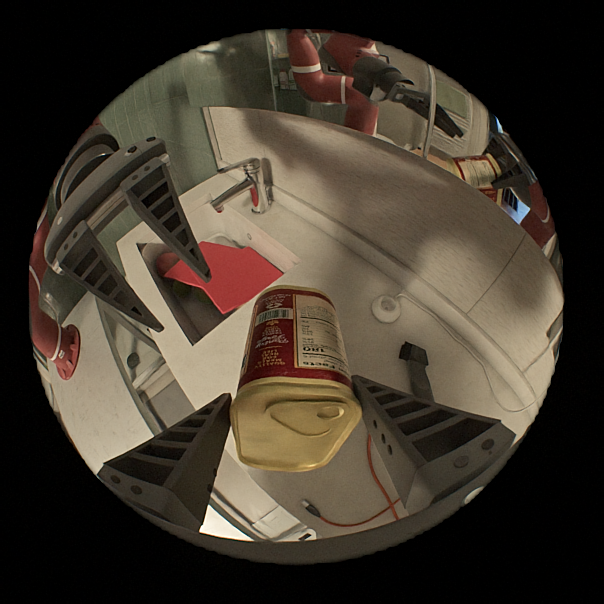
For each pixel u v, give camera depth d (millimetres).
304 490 305
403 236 422
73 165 85
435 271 408
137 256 614
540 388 241
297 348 107
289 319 124
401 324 451
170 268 690
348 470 319
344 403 92
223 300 564
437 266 397
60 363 434
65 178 86
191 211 742
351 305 482
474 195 252
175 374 426
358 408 92
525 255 221
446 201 300
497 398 336
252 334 123
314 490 304
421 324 447
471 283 349
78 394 435
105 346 519
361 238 509
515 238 226
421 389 350
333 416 100
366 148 349
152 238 691
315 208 571
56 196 91
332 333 123
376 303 458
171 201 121
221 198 540
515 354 315
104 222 125
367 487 297
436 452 55
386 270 502
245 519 820
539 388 245
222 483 948
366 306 478
